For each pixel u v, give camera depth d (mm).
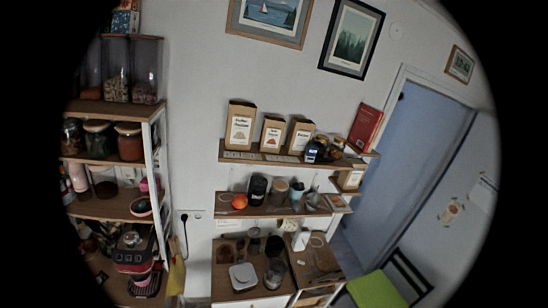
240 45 702
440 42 875
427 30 828
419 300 1307
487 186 1053
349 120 981
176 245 1025
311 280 1016
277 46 734
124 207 736
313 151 820
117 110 536
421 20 797
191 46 663
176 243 1028
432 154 1541
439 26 828
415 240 1547
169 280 878
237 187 1023
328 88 870
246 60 734
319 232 1345
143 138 562
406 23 792
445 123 1443
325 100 895
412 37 832
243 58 728
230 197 979
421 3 747
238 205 879
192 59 686
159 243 788
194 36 650
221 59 711
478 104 1157
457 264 1167
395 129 2029
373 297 1408
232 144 777
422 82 957
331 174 1138
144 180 808
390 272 1741
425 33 834
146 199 782
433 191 1517
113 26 481
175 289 950
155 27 602
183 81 715
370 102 958
